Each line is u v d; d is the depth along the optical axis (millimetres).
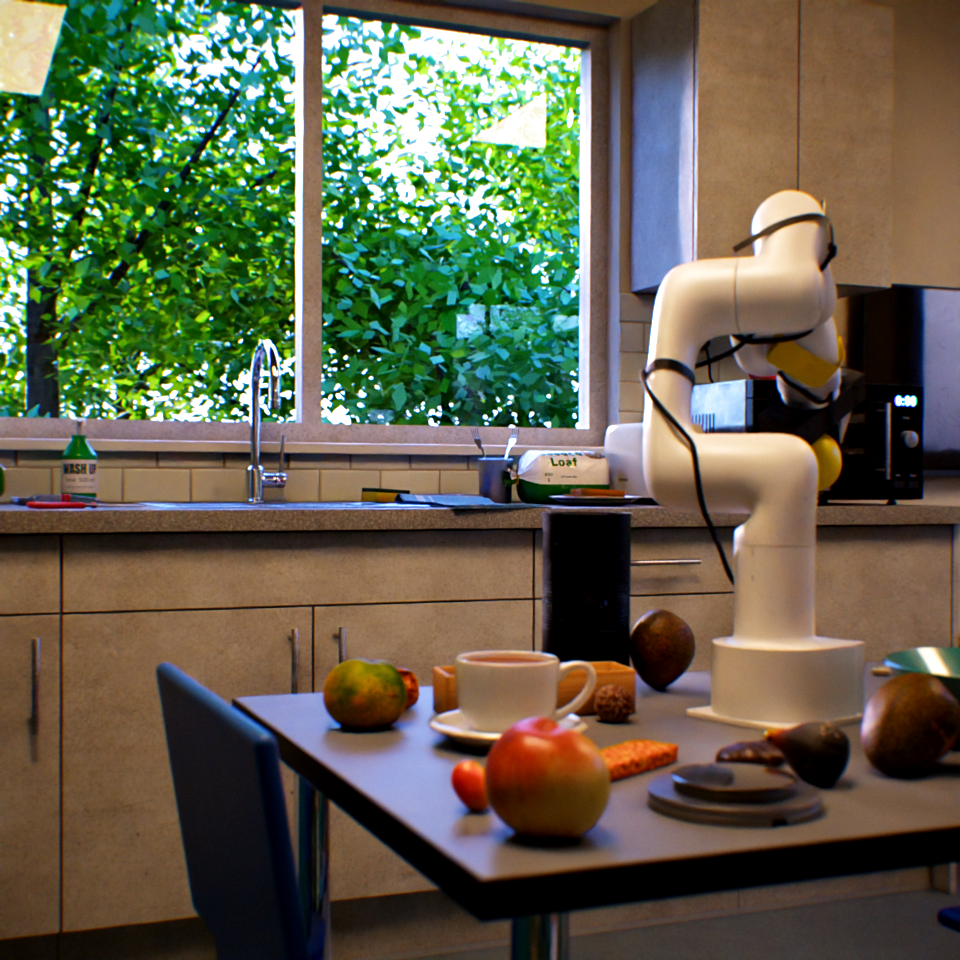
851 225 3374
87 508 2541
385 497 3029
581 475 3184
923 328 3790
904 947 2839
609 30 3556
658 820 955
